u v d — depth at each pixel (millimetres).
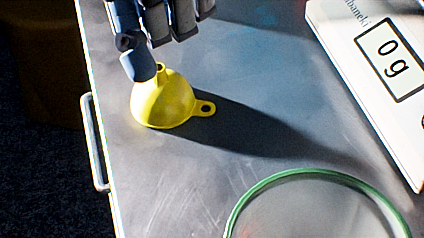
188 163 450
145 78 341
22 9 1324
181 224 418
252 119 475
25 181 1518
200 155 454
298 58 515
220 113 479
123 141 464
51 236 1421
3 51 1809
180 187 437
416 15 469
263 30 538
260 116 477
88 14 556
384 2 487
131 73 340
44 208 1468
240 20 547
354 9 498
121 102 489
